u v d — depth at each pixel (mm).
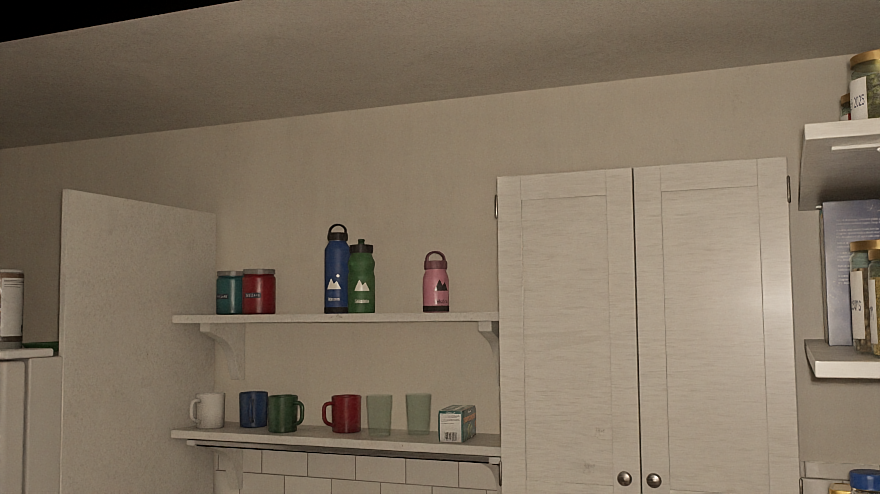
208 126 2669
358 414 2299
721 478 1736
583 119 2216
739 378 1736
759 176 1740
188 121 2602
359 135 2464
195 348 2498
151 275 2337
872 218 1582
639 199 1828
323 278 2477
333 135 2496
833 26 1788
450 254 2332
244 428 2400
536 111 2266
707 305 1769
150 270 2334
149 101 2355
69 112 2472
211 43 1858
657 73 2128
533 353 1902
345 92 2280
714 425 1748
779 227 1719
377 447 2140
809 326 1980
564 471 1858
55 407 2021
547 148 2248
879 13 1712
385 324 2392
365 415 2396
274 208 2557
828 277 1602
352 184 2461
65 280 2060
